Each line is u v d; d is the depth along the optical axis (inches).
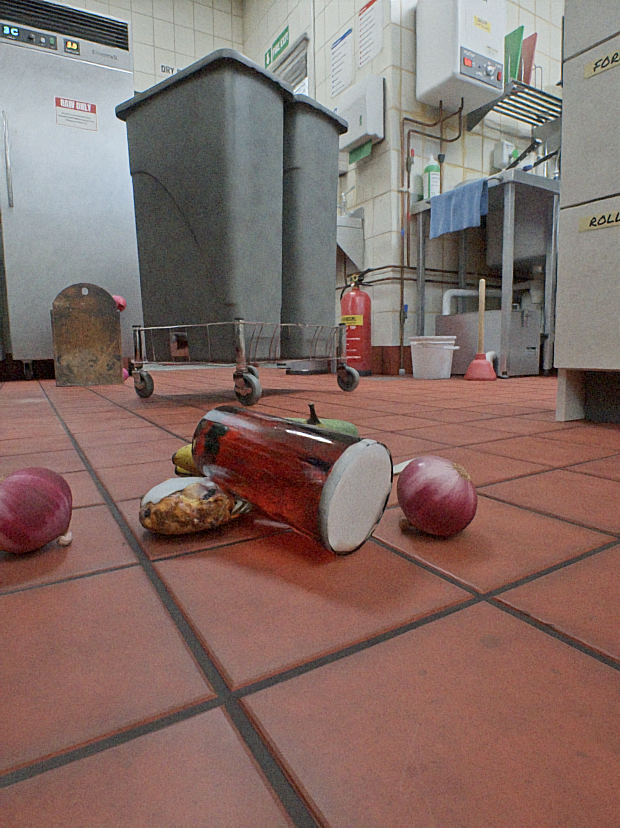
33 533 13.45
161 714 7.87
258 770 6.74
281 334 61.56
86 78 101.65
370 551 14.13
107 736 7.44
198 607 11.18
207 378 101.85
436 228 91.55
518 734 7.27
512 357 87.58
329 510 12.47
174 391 70.81
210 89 48.23
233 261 50.21
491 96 95.79
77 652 9.49
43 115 98.48
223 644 9.74
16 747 7.12
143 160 55.65
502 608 11.01
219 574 12.83
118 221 108.11
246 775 6.65
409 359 105.14
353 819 5.98
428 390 65.83
